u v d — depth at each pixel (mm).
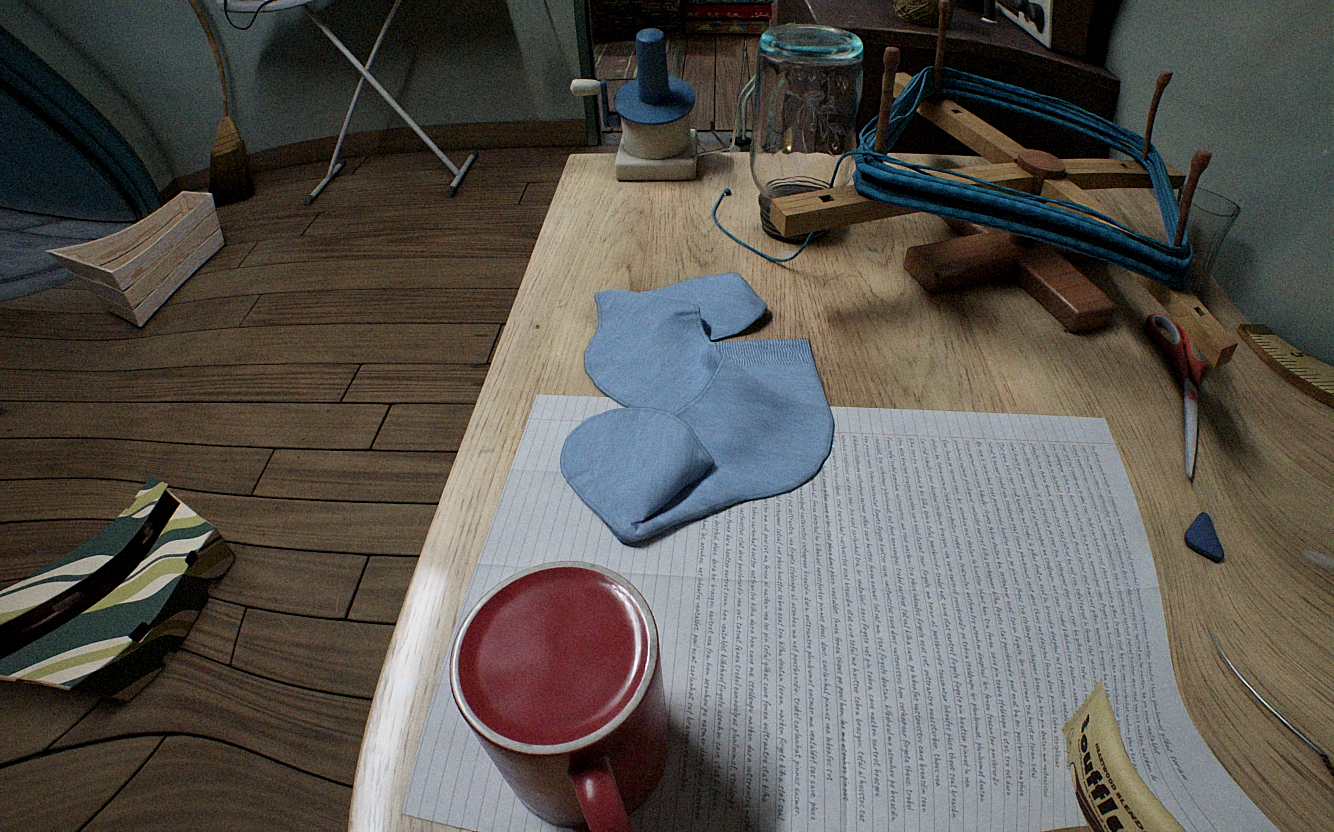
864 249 651
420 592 395
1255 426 467
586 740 238
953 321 567
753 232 680
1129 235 437
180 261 2155
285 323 1977
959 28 831
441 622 381
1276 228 549
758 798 310
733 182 759
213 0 2291
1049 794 292
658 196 740
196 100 2559
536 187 2543
